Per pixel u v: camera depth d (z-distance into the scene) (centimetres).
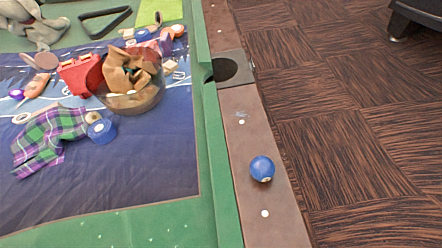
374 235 111.4
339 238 111.9
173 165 61.6
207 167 60.2
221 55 84.0
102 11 127.7
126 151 66.4
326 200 124.4
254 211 47.6
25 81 95.1
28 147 70.8
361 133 148.7
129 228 52.3
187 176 59.0
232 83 73.6
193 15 107.7
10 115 82.1
